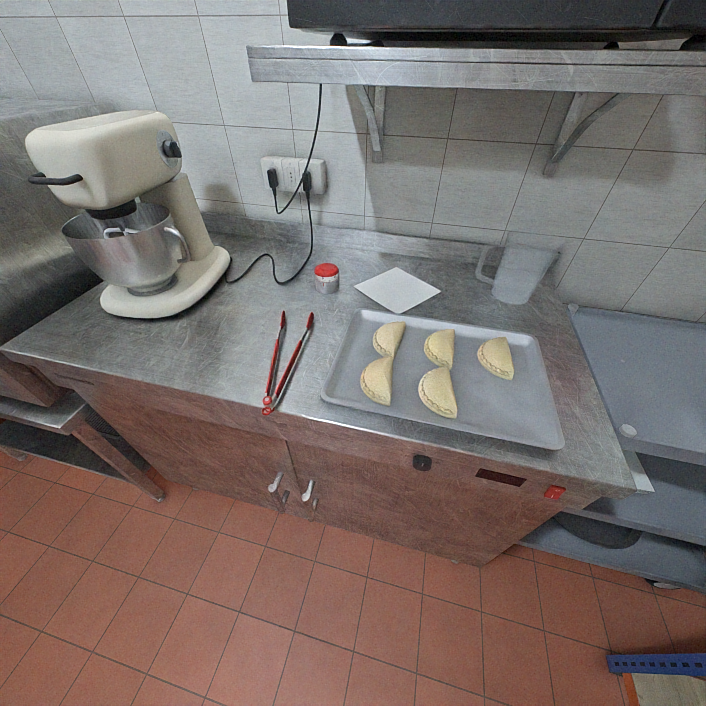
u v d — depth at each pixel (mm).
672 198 710
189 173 949
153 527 1211
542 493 552
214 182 949
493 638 991
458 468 563
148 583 1084
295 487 904
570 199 758
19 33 799
